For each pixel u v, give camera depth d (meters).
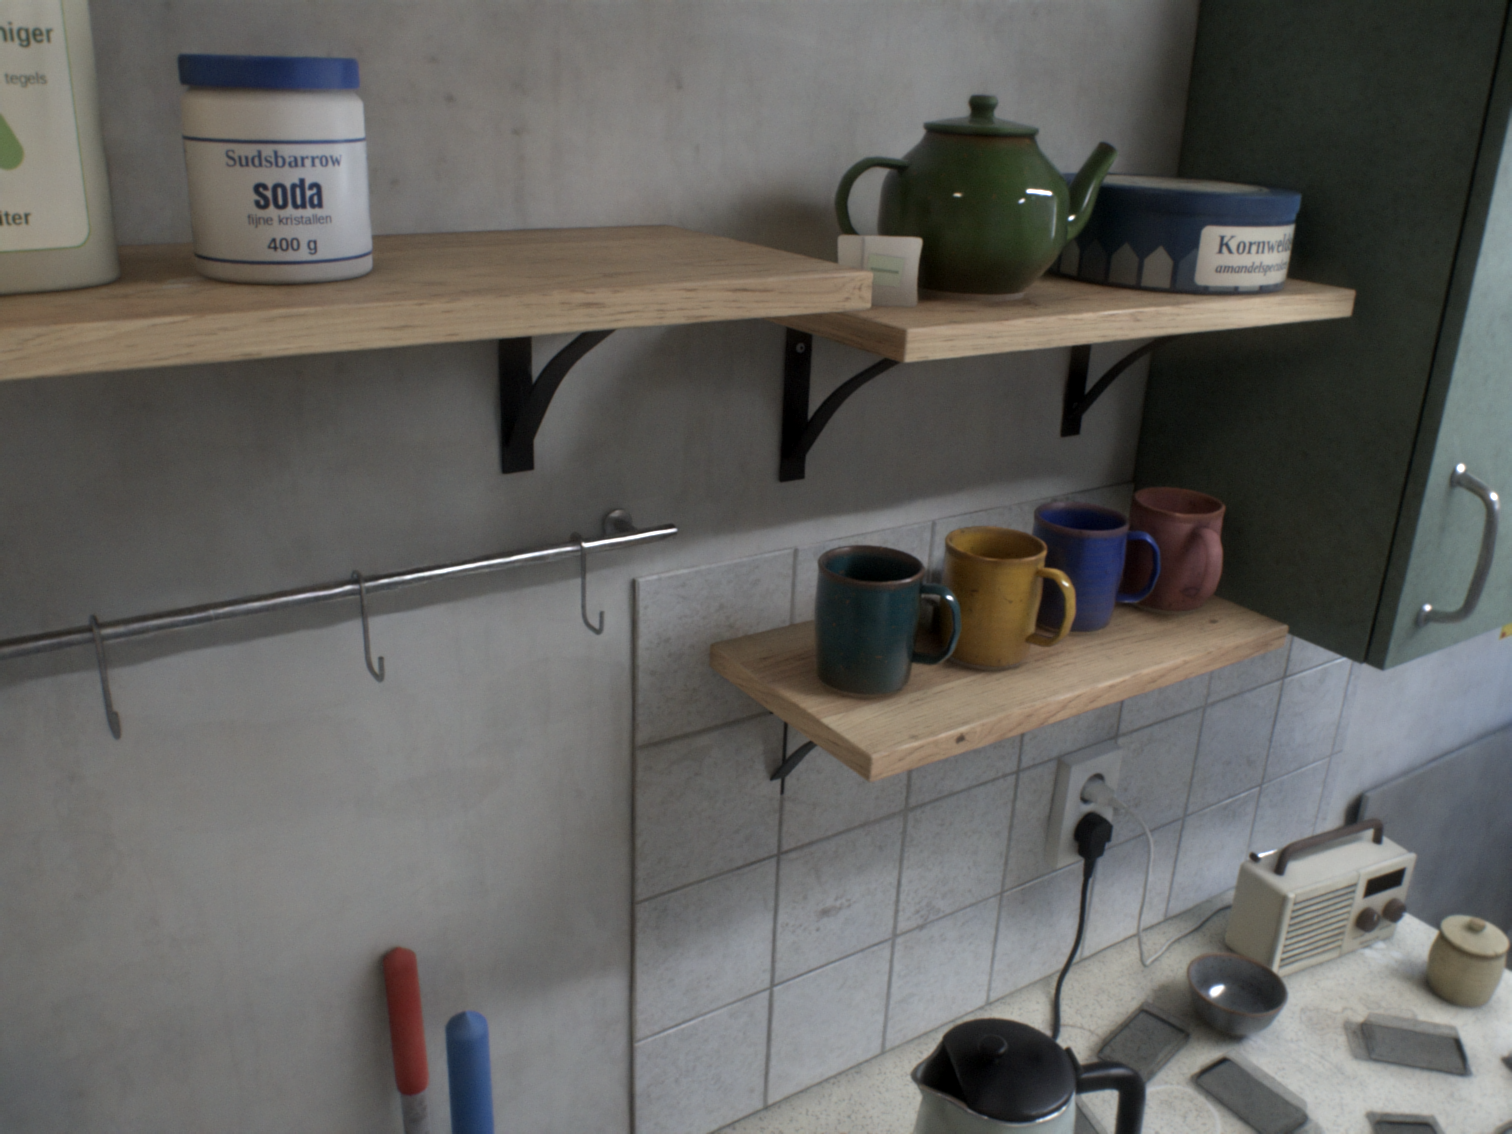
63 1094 0.883
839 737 0.931
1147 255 0.975
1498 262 1.001
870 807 1.244
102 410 0.759
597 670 1.020
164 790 0.855
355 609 0.889
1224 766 1.585
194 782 0.865
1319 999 1.493
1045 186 0.869
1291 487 1.156
